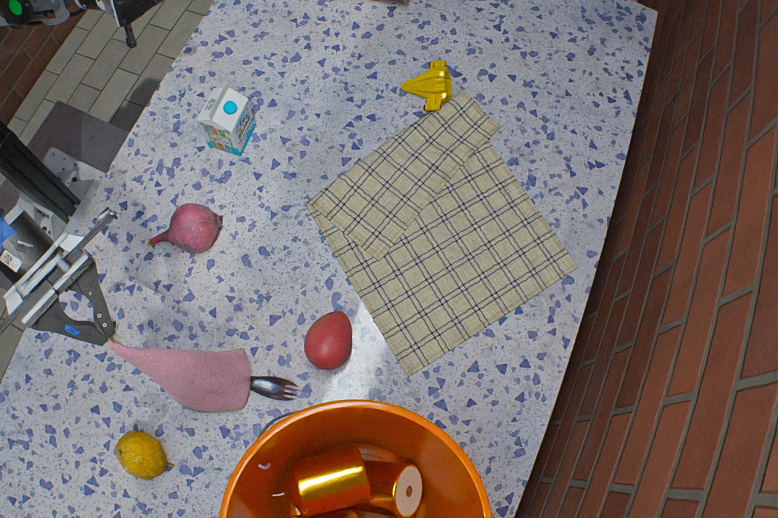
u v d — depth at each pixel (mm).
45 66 1917
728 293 656
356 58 1019
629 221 1214
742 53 855
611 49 1048
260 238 916
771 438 459
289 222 925
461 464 571
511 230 932
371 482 735
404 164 956
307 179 948
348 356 868
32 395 830
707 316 691
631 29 1066
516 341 881
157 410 834
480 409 850
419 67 1017
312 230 923
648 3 1847
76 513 782
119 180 939
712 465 539
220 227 920
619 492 730
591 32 1058
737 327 604
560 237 932
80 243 534
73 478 797
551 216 942
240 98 889
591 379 1057
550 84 1017
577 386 1125
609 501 747
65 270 514
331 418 619
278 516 731
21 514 775
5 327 508
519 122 991
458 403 852
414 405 850
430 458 670
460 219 934
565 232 935
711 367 629
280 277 899
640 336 900
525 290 904
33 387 834
